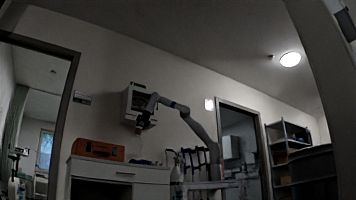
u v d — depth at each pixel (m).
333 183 1.475
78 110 2.072
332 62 0.524
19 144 5.107
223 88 3.621
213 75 3.590
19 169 3.735
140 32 2.752
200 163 2.624
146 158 2.335
